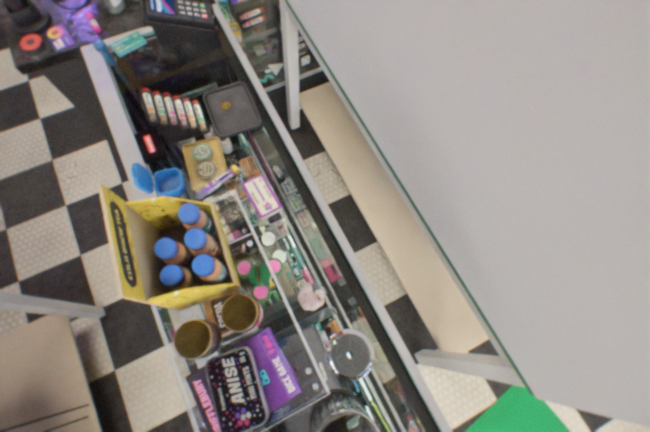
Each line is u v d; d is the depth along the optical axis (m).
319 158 1.921
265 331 0.458
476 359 1.042
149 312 1.626
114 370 1.541
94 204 1.794
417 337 1.625
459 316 1.430
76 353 1.346
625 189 0.404
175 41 0.936
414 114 0.738
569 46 0.394
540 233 0.553
